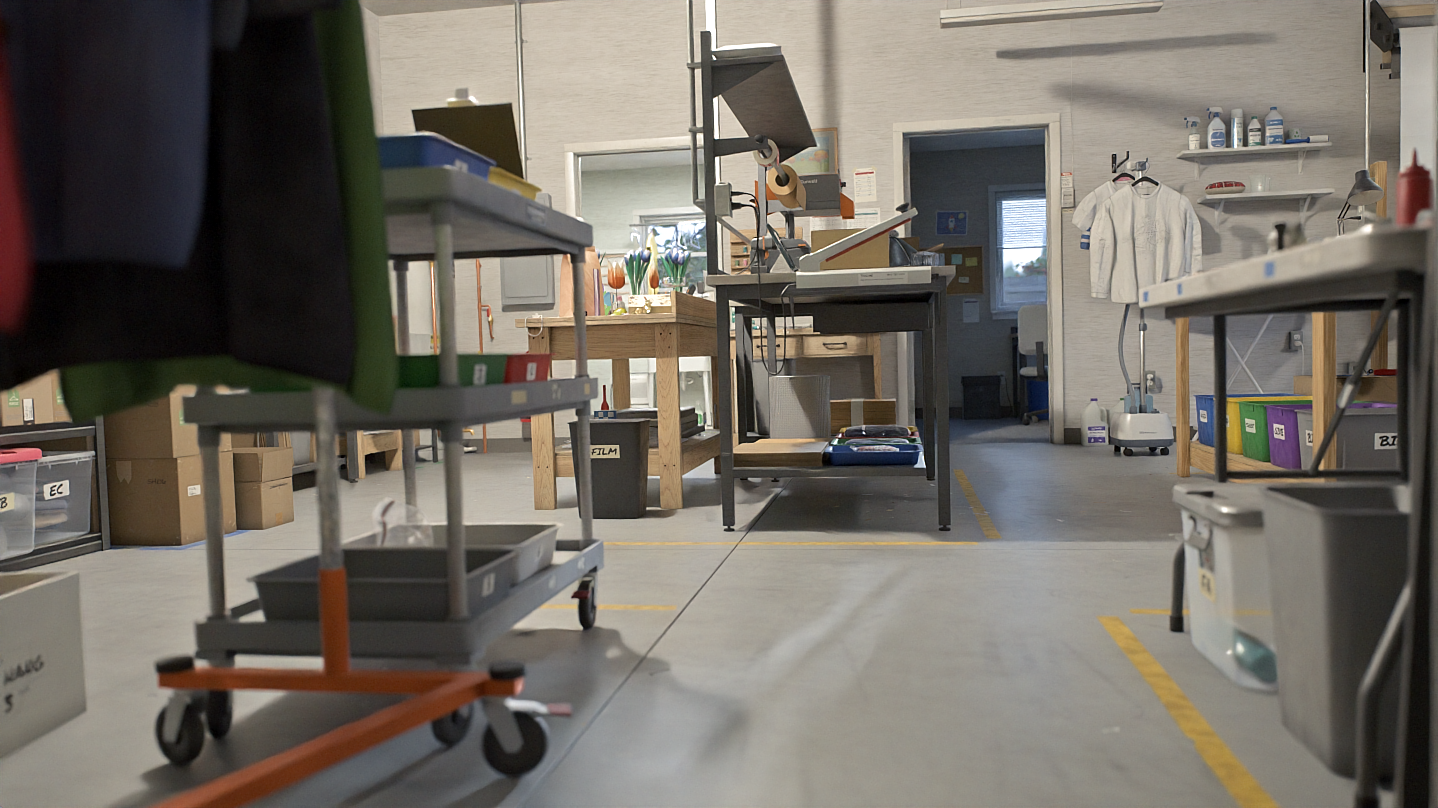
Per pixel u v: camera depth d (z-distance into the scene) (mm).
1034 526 3773
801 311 5269
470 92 7491
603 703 1959
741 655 2248
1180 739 1697
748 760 1661
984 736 1735
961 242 9927
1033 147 9781
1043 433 7898
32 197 1008
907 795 1513
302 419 1778
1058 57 6858
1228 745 1666
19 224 736
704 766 1642
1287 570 1656
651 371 9867
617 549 3558
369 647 1780
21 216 737
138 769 1698
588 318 4446
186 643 2482
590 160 9903
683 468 4520
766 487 5123
